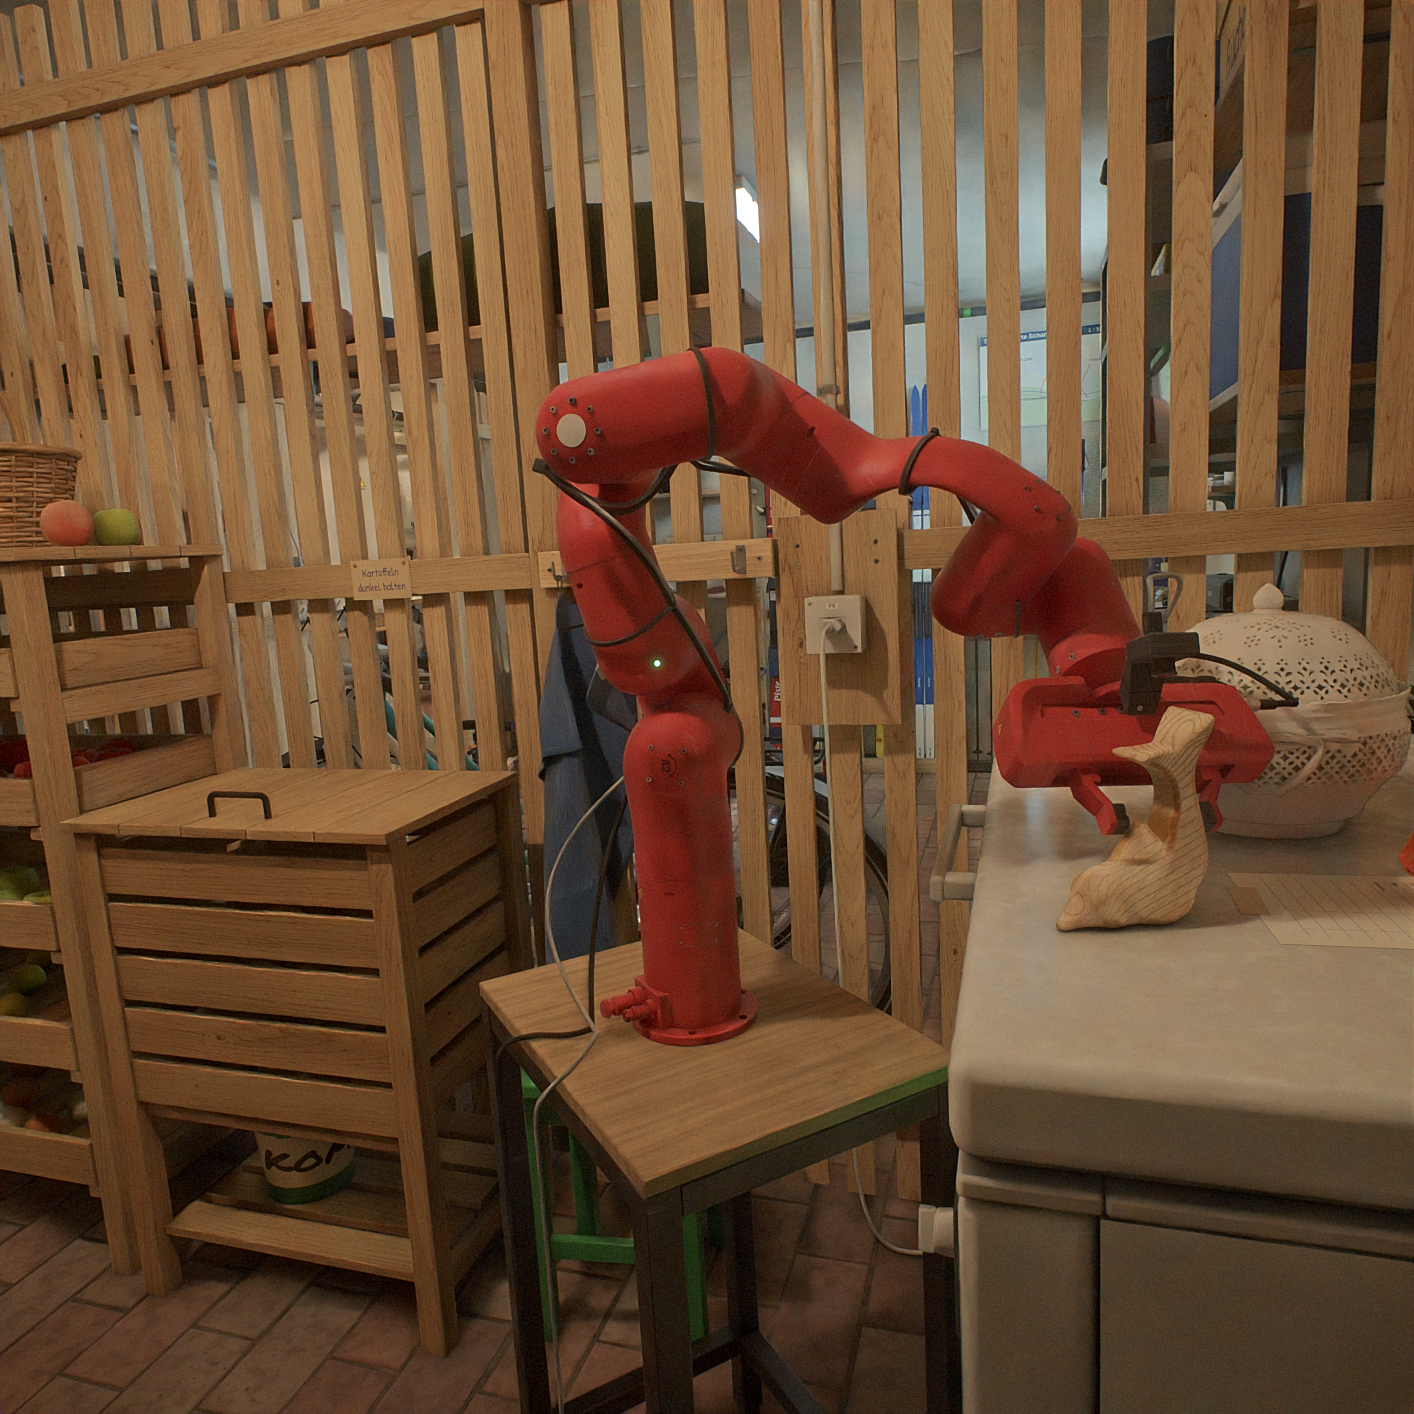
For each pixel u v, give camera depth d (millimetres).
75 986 1614
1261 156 1321
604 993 1066
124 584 1942
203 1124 1841
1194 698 772
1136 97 1353
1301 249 1448
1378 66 1470
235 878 1448
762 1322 1504
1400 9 1252
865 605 1528
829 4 1449
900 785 1601
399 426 6523
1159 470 2824
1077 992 619
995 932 720
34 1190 1942
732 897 965
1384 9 1303
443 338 1715
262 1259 1712
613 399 803
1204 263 1360
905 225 3634
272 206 1774
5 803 1589
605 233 1601
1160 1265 533
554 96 1591
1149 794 1063
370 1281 1639
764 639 5427
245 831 1406
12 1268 1722
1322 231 1314
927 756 5001
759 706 1655
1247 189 1331
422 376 1739
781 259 1526
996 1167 566
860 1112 839
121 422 1949
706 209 1548
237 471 1886
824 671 1419
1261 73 1306
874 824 1995
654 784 916
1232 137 1710
